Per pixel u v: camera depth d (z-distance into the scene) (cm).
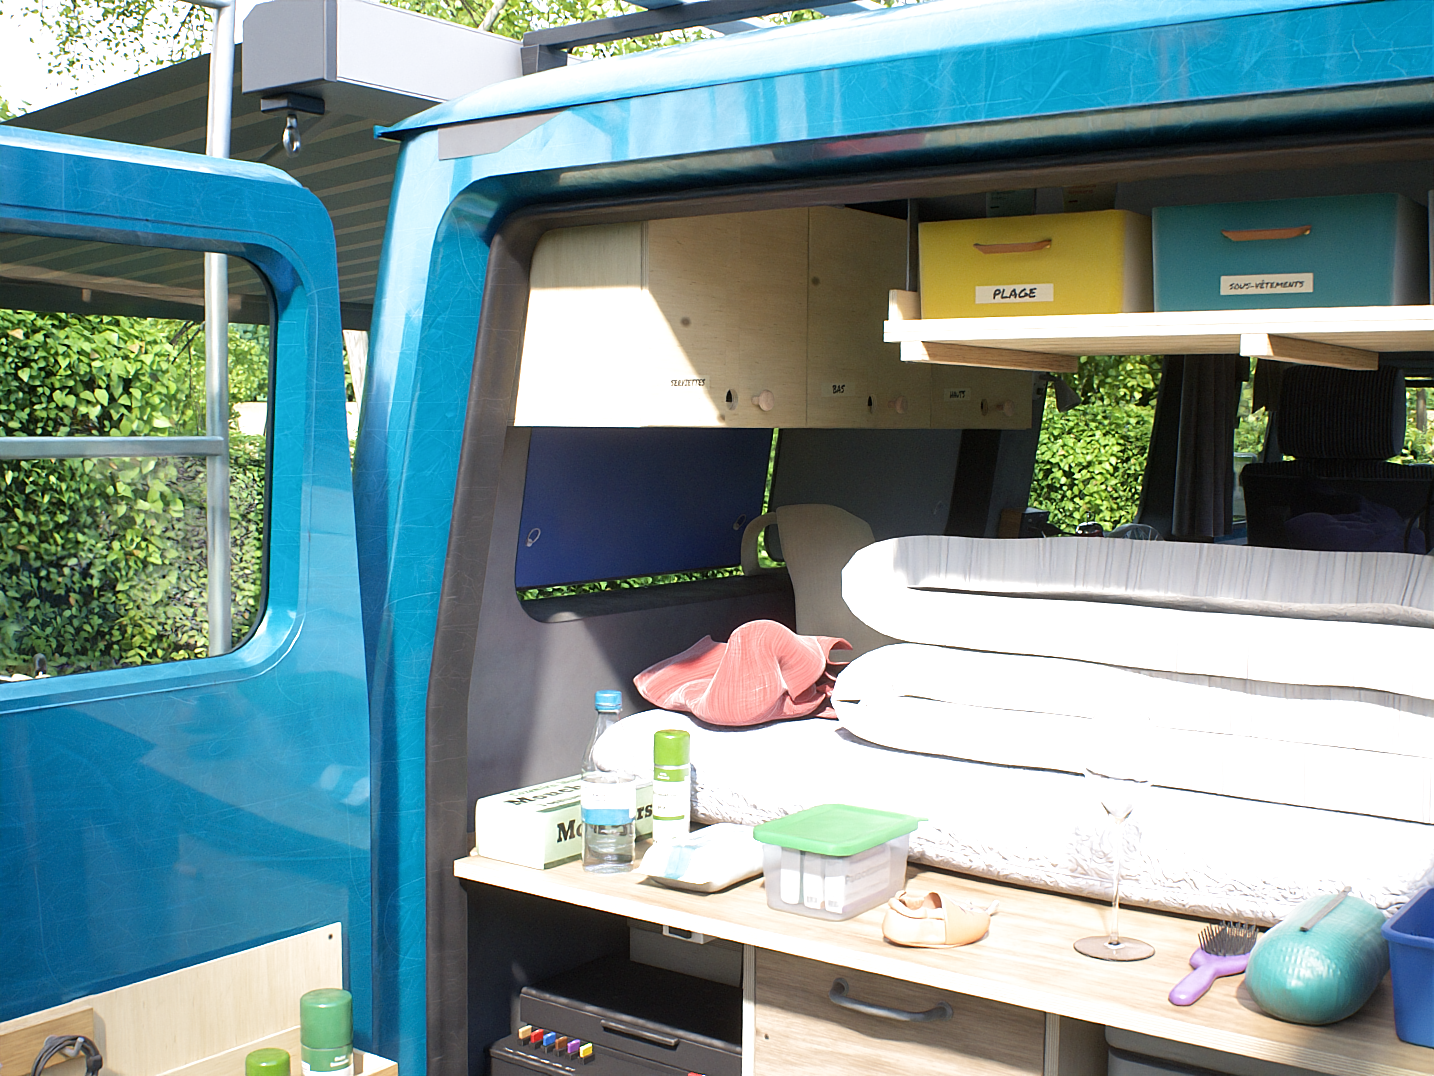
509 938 227.8
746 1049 190.2
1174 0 139.5
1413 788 166.1
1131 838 179.0
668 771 204.6
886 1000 178.8
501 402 197.7
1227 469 402.2
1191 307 156.3
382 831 199.3
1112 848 180.0
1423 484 395.4
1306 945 145.7
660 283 190.2
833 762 204.4
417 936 202.5
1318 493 391.7
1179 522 396.9
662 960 242.2
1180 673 181.0
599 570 244.3
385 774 199.2
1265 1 134.4
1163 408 413.3
